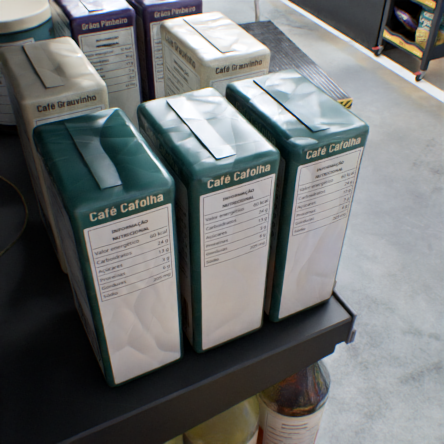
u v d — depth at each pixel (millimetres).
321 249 385
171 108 342
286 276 387
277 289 396
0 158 582
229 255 342
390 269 2121
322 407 560
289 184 333
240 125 328
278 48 2113
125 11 465
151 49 497
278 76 377
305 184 336
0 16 546
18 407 368
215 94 356
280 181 340
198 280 346
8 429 356
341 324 427
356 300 2001
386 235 2267
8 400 371
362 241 2237
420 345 1857
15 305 433
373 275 2096
